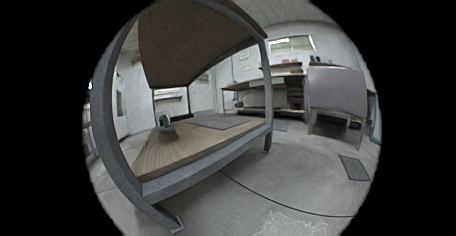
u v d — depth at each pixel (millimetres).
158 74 534
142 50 146
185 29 175
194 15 101
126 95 1000
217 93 3504
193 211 173
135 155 443
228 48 443
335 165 200
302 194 176
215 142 235
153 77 538
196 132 347
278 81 1208
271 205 182
